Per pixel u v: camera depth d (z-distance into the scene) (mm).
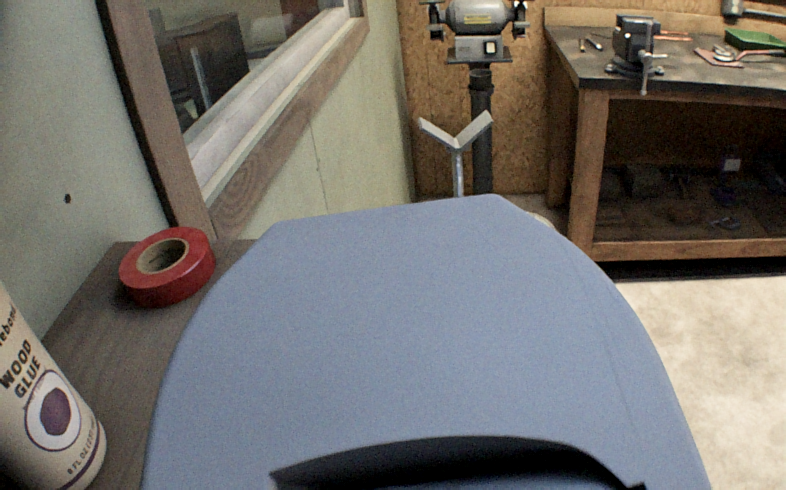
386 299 84
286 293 88
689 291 1921
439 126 2477
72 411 201
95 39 354
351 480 75
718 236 1853
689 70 1533
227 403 70
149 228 449
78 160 347
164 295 314
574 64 1610
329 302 85
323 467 67
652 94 1520
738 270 1963
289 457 64
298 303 85
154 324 306
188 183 500
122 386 264
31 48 283
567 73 2092
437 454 70
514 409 66
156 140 439
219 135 652
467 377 70
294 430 67
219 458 64
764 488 1169
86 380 268
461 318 79
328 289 88
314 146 979
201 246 340
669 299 1903
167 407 70
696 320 1786
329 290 88
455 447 68
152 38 419
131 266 329
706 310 1819
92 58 354
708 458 1310
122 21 371
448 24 1851
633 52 1418
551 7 2035
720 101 1488
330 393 70
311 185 958
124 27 375
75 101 339
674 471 56
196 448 65
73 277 342
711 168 2232
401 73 2249
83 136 352
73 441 197
